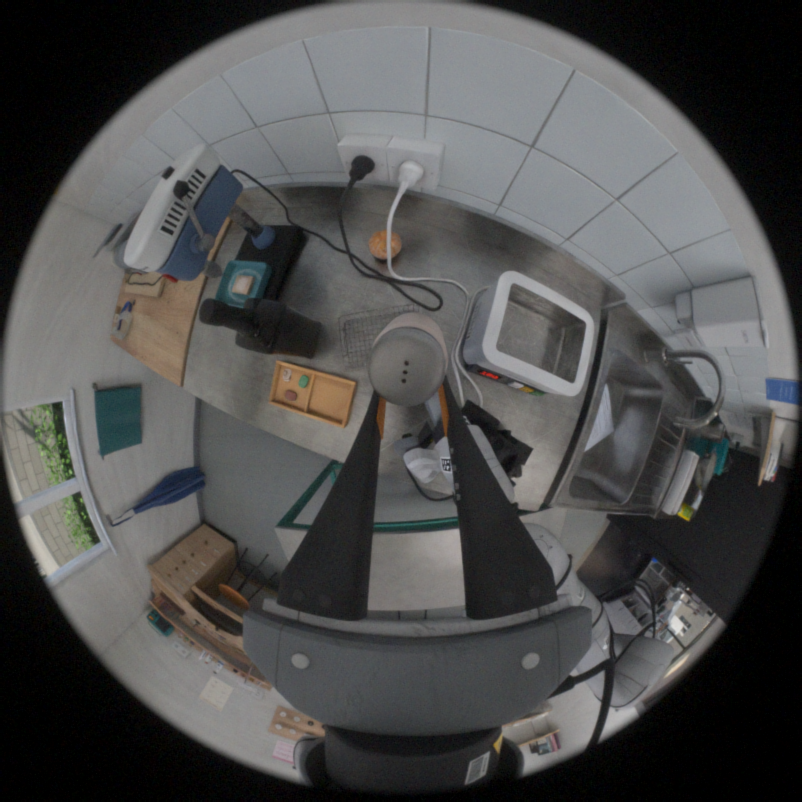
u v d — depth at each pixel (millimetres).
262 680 528
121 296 466
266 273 390
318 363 460
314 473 1447
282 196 367
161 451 1054
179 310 461
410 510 1446
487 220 335
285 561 1574
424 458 264
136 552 638
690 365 319
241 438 1452
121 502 619
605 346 422
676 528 594
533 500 473
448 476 264
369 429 108
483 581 52
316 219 423
